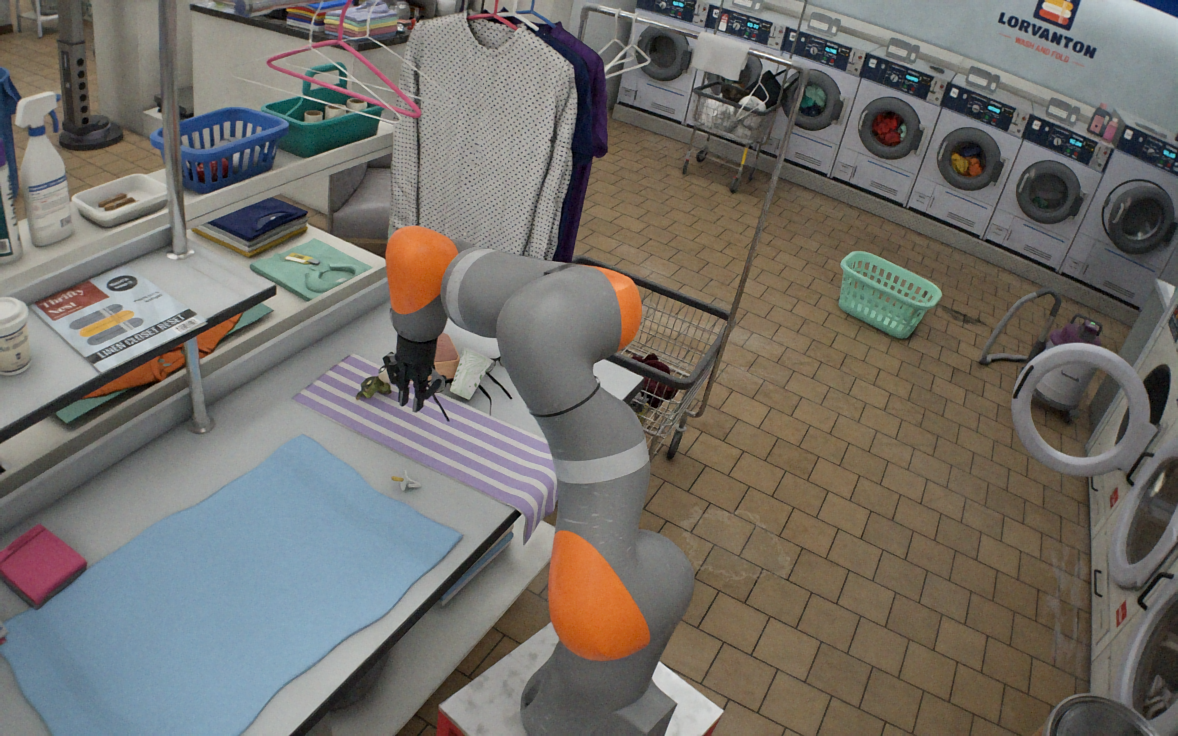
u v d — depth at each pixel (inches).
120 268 53.73
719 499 124.56
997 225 235.84
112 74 201.41
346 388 74.82
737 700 94.12
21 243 52.96
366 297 84.77
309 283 87.03
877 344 175.98
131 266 54.52
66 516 55.42
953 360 176.89
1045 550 126.36
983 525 129.47
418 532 61.78
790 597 109.75
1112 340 207.45
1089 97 246.82
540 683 52.81
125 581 51.92
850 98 236.42
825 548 119.11
